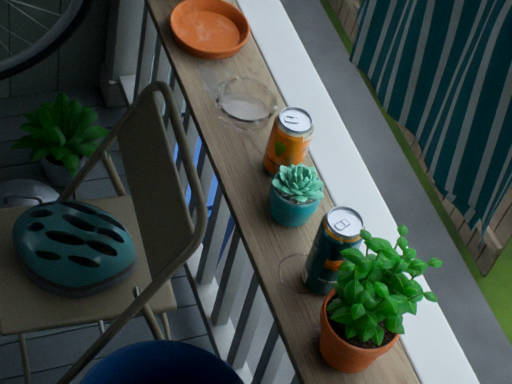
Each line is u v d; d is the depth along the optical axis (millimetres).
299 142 1577
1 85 2975
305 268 1504
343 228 1414
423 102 1231
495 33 1035
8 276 2104
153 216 1992
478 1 1098
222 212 2337
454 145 1148
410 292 1282
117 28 2840
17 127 2957
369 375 1448
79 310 2081
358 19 1339
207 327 2513
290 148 1586
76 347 2534
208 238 2432
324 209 1632
